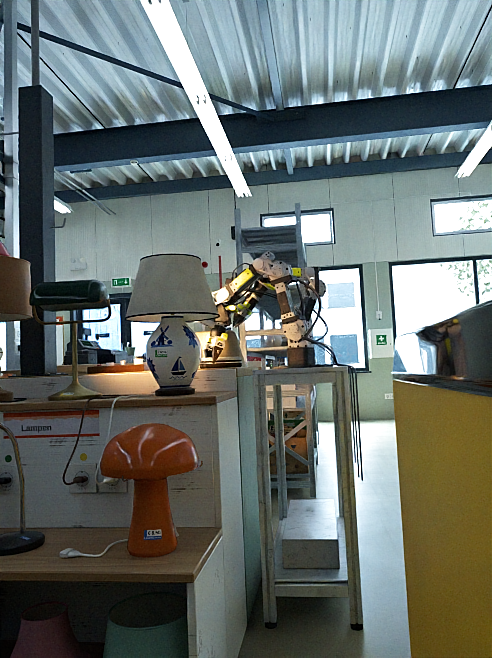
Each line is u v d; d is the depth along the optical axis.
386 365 8.297
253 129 6.769
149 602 1.424
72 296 1.658
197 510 1.483
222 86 6.346
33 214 2.086
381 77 6.042
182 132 6.905
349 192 8.592
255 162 8.367
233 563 1.601
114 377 1.896
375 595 1.968
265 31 4.945
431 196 8.398
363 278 8.453
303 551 1.860
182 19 5.040
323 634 1.698
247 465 1.983
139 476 1.211
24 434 1.574
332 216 8.652
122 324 9.111
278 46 5.482
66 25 5.124
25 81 6.032
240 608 1.674
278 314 5.568
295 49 5.674
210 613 1.276
